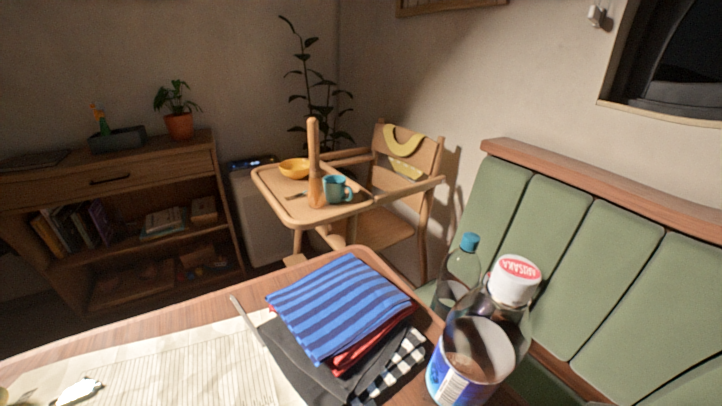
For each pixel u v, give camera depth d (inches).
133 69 35.59
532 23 21.90
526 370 21.46
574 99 20.83
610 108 18.46
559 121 22.52
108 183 31.85
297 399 10.35
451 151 35.11
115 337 11.52
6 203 25.57
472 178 33.17
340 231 36.11
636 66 19.65
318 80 55.03
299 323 12.22
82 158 30.89
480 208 27.14
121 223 43.11
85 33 29.89
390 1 37.23
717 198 13.86
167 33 36.21
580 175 18.23
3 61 27.14
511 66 25.09
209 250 52.01
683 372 13.97
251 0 41.00
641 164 17.36
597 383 17.92
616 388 16.66
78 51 30.26
